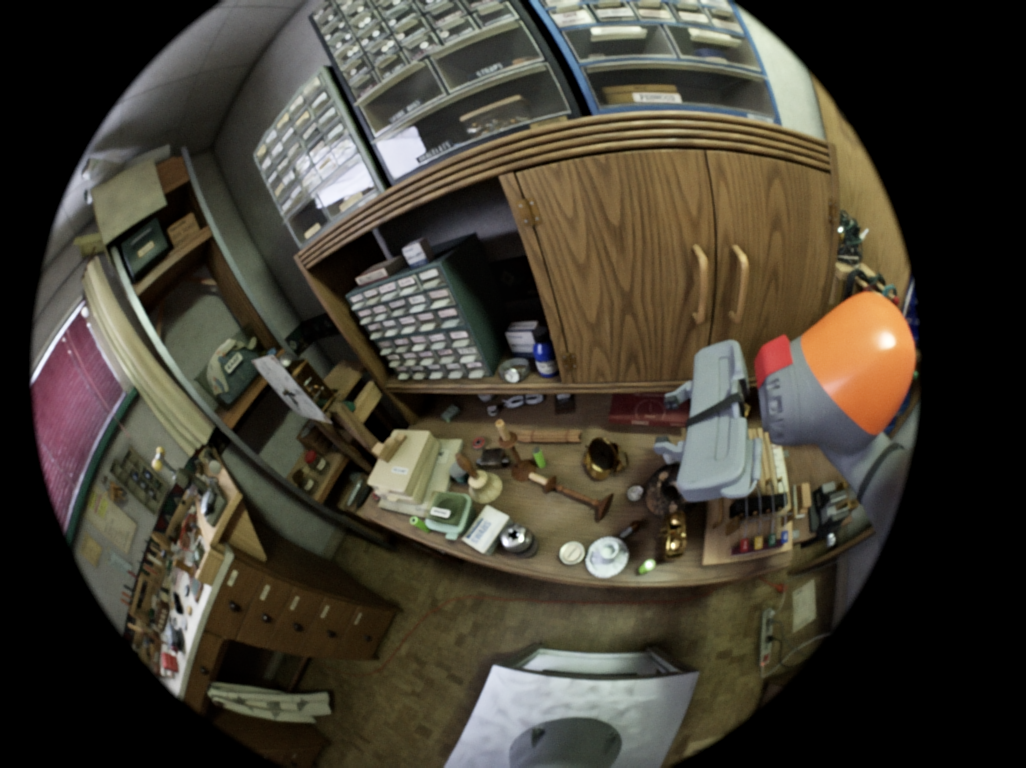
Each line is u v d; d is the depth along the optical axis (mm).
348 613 658
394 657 705
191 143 400
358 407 741
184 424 599
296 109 288
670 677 162
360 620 690
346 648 579
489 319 613
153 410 521
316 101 263
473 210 627
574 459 585
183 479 364
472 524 544
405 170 387
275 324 1135
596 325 408
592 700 197
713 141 149
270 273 1087
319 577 762
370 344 733
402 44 183
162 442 556
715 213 213
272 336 815
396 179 370
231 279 676
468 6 124
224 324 884
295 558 806
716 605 433
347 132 334
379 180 373
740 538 254
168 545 393
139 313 325
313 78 222
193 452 684
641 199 253
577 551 404
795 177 95
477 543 475
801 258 158
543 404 747
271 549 691
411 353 665
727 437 181
